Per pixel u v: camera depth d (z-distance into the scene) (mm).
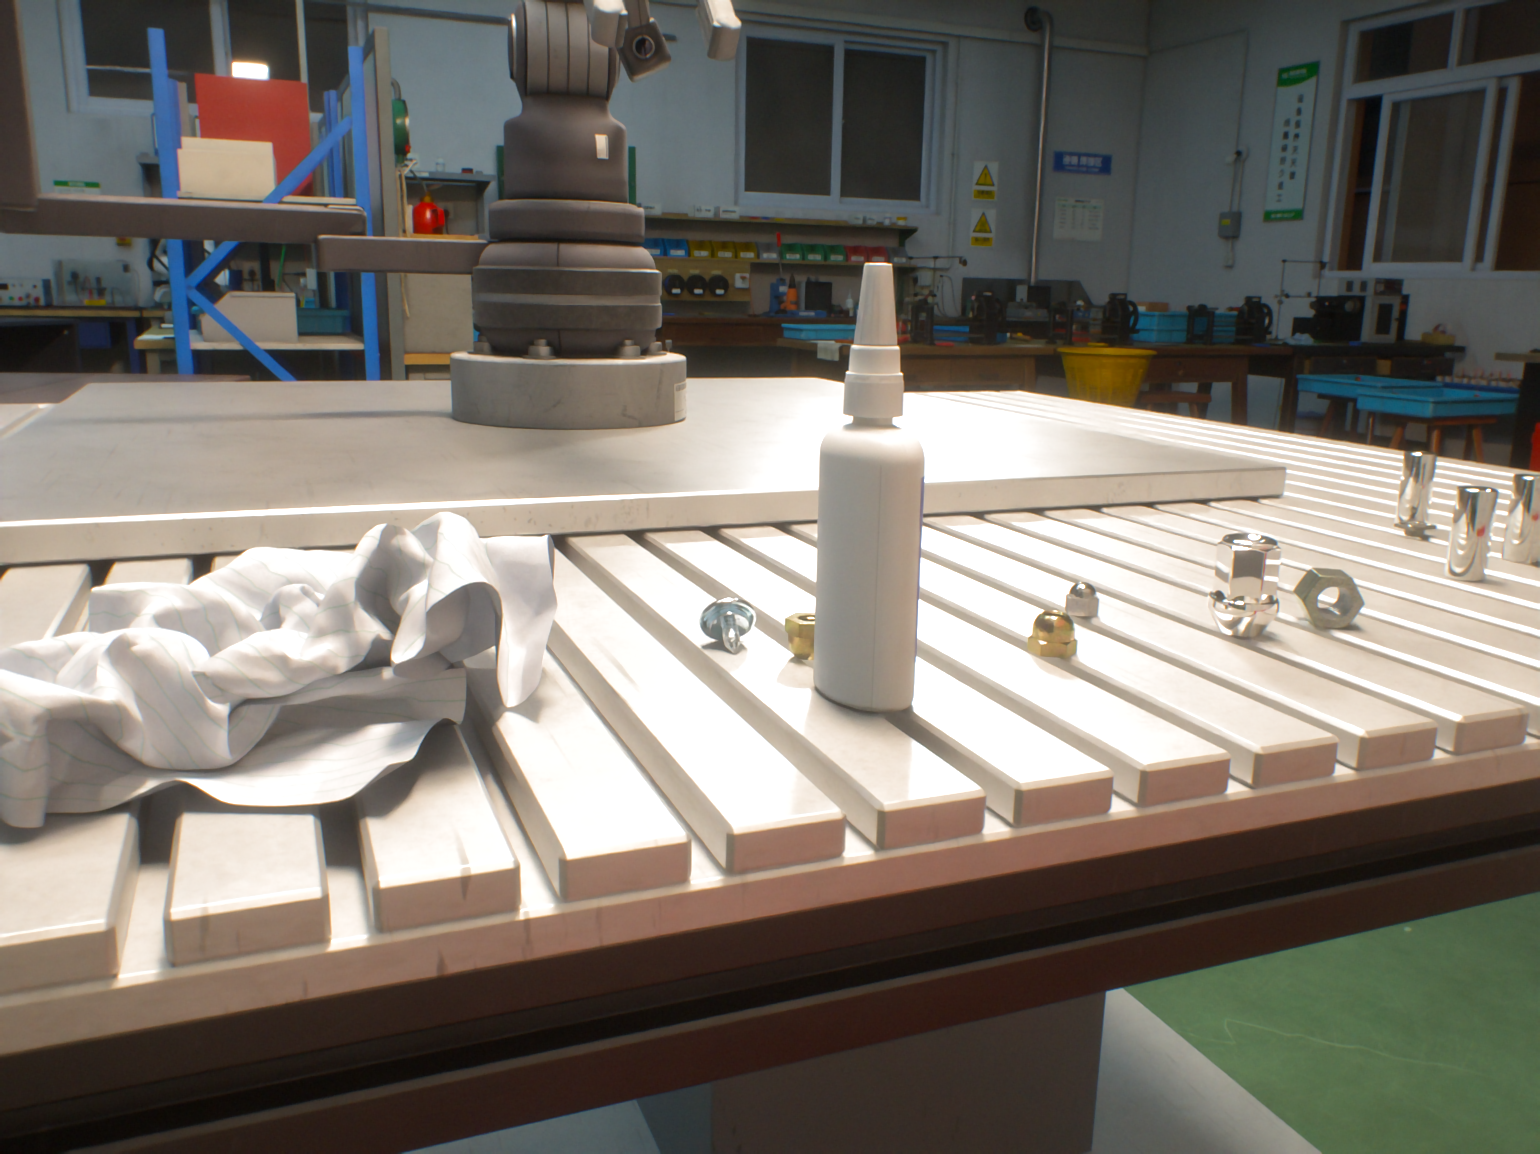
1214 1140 1130
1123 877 340
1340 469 881
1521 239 8156
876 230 8353
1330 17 7370
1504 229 8260
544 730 338
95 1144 254
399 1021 271
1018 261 8824
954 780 309
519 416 852
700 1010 305
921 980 322
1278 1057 1654
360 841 283
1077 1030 1073
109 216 793
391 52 6990
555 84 857
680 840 276
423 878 256
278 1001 249
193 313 3125
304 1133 268
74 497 561
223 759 300
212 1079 269
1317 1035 1705
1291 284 7791
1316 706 371
